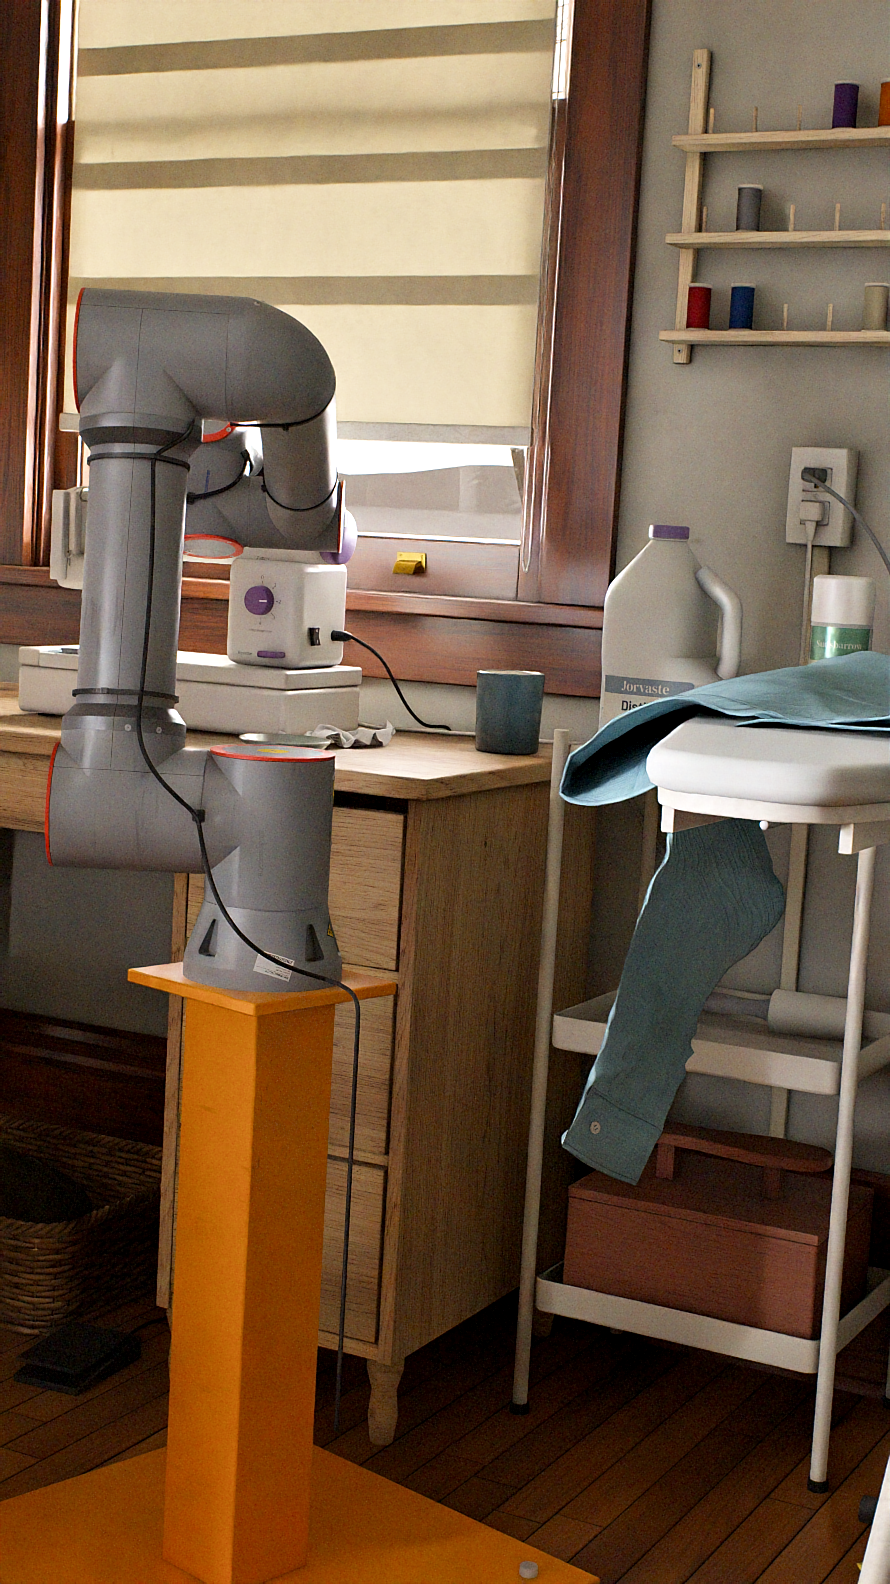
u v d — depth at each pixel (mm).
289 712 2629
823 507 2621
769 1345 2432
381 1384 2464
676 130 2725
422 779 2336
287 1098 2057
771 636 2716
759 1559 2247
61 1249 2727
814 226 2652
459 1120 2530
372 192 2945
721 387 2722
